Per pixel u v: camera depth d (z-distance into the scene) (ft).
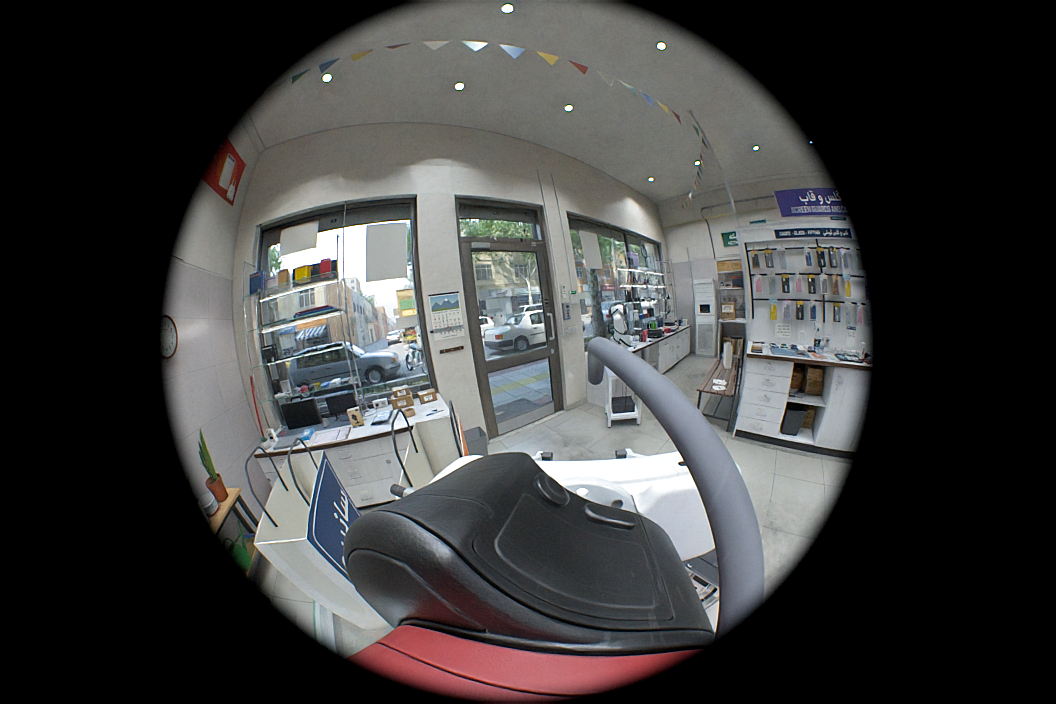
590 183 9.523
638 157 8.092
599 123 5.948
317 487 0.573
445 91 3.824
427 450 1.275
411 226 5.972
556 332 9.027
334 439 3.709
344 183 4.323
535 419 8.821
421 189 5.683
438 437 1.287
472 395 7.141
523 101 4.866
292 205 3.480
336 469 3.593
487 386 7.670
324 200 4.094
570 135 6.998
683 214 12.055
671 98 3.289
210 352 1.659
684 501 0.204
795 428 2.422
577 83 3.794
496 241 7.433
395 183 5.213
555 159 8.290
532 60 2.844
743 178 6.357
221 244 1.689
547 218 8.146
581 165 9.181
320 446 3.378
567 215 9.044
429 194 5.844
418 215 5.779
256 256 3.076
